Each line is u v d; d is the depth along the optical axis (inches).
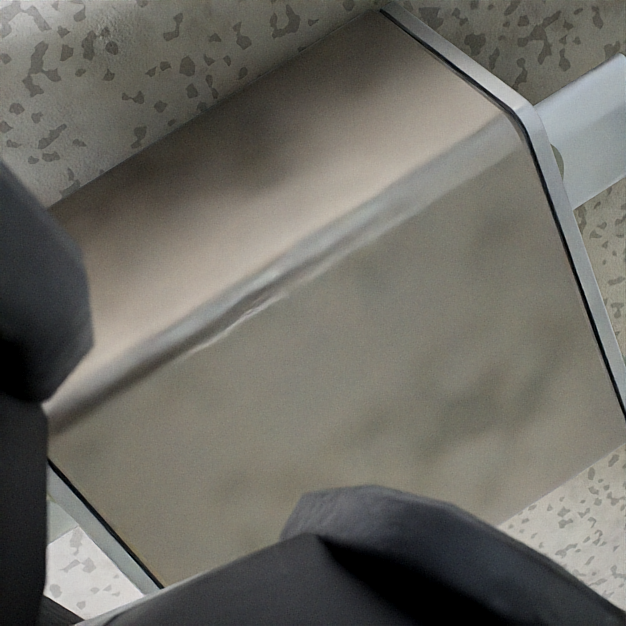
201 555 4.21
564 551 7.03
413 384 4.17
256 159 4.16
